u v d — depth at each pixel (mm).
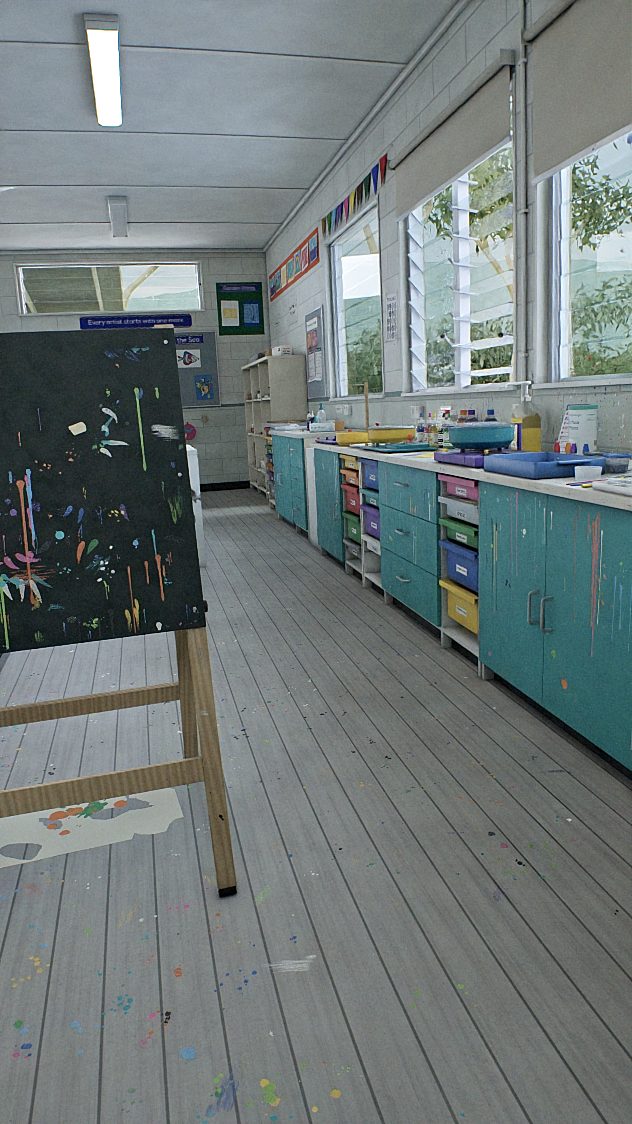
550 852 1556
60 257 7916
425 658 2788
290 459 5536
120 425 1429
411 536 3065
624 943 1275
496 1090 1006
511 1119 960
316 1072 1052
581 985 1187
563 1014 1131
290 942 1328
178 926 1382
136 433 1437
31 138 4645
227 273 8405
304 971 1255
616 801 1737
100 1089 1033
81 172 5391
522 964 1243
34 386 1384
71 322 8083
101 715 2392
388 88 4191
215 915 1409
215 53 3644
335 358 6152
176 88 4050
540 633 2099
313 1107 995
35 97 4034
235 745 2138
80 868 1575
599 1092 990
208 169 5510
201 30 3415
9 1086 1039
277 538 5476
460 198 3637
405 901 1426
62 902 1462
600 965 1228
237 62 3774
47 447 1388
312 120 4637
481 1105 984
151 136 4761
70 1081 1047
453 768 1943
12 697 2577
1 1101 1014
